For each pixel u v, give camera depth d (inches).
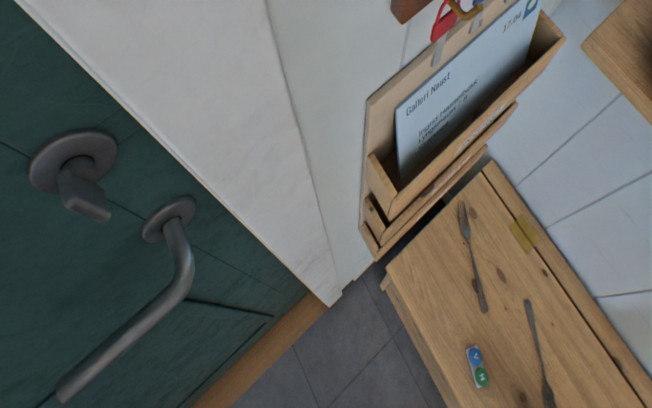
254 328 39.77
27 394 15.07
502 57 16.32
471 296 32.08
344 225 22.51
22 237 9.46
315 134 10.87
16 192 8.47
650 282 25.90
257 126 7.46
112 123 9.04
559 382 29.70
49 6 3.53
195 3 4.61
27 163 8.17
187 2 4.52
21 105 7.25
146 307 12.26
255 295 30.40
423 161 16.74
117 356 11.91
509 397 29.40
